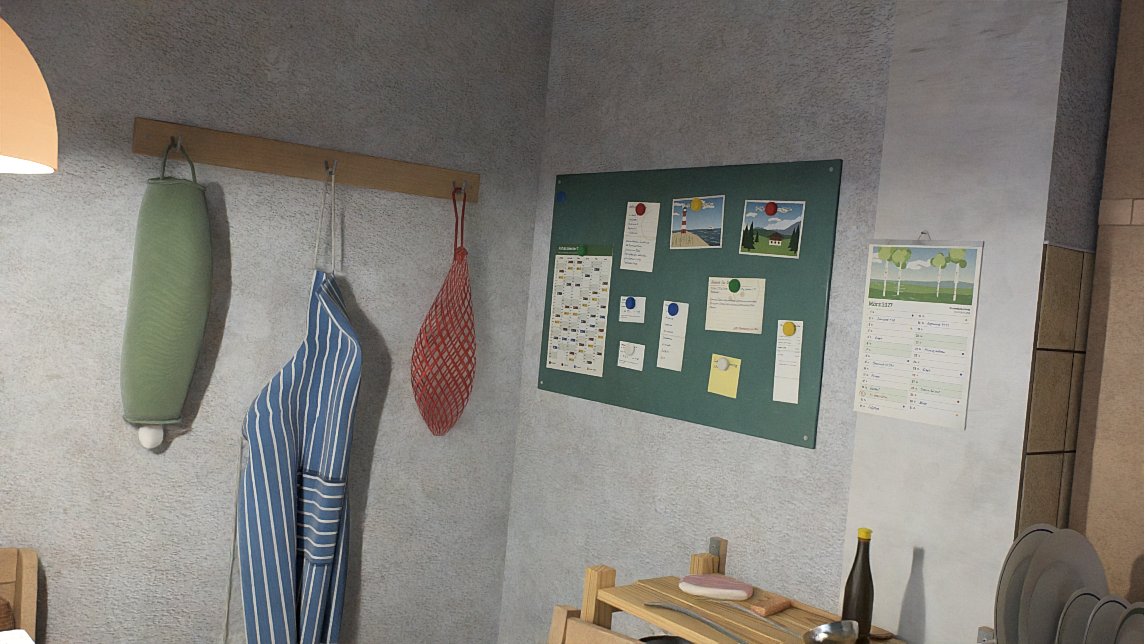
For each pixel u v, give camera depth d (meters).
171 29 2.005
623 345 2.266
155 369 1.927
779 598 1.791
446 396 2.368
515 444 2.581
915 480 1.691
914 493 1.691
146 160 1.995
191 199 1.924
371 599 2.365
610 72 2.369
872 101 1.799
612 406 2.298
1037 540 1.457
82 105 1.918
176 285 1.919
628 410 2.255
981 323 1.615
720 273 2.049
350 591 2.331
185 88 2.029
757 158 2.001
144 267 1.908
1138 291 1.567
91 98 1.927
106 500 1.996
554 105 2.532
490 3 2.442
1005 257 1.590
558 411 2.451
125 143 1.969
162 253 1.904
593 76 2.417
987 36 1.634
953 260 1.655
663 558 2.144
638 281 2.240
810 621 1.727
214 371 2.106
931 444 1.672
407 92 2.326
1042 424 1.568
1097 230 1.644
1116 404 1.584
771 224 1.952
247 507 2.103
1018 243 1.575
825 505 1.829
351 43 2.235
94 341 1.961
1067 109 1.559
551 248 2.494
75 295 1.935
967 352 1.627
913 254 1.713
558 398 2.454
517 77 2.504
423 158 2.363
